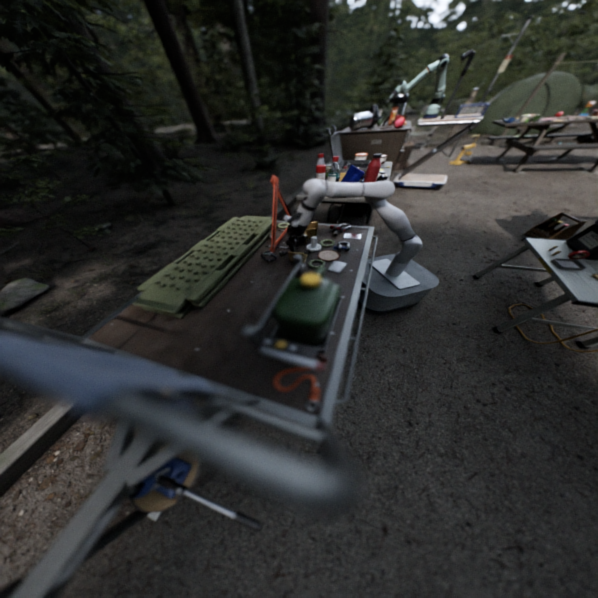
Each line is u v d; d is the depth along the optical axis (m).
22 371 0.190
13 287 1.575
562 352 1.070
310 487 0.125
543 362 1.039
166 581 0.633
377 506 0.716
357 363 1.109
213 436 0.147
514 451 0.796
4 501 0.799
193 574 0.639
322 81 6.102
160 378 0.284
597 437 0.807
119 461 0.501
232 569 0.641
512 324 1.088
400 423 0.892
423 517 0.690
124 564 0.664
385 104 6.076
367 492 0.744
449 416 0.898
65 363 0.204
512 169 3.410
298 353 0.450
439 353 1.117
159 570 0.650
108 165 2.151
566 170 3.172
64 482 0.829
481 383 0.988
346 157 2.461
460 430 0.858
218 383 0.549
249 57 4.141
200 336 0.669
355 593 0.593
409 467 0.785
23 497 0.804
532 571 0.598
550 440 0.813
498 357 1.076
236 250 0.924
